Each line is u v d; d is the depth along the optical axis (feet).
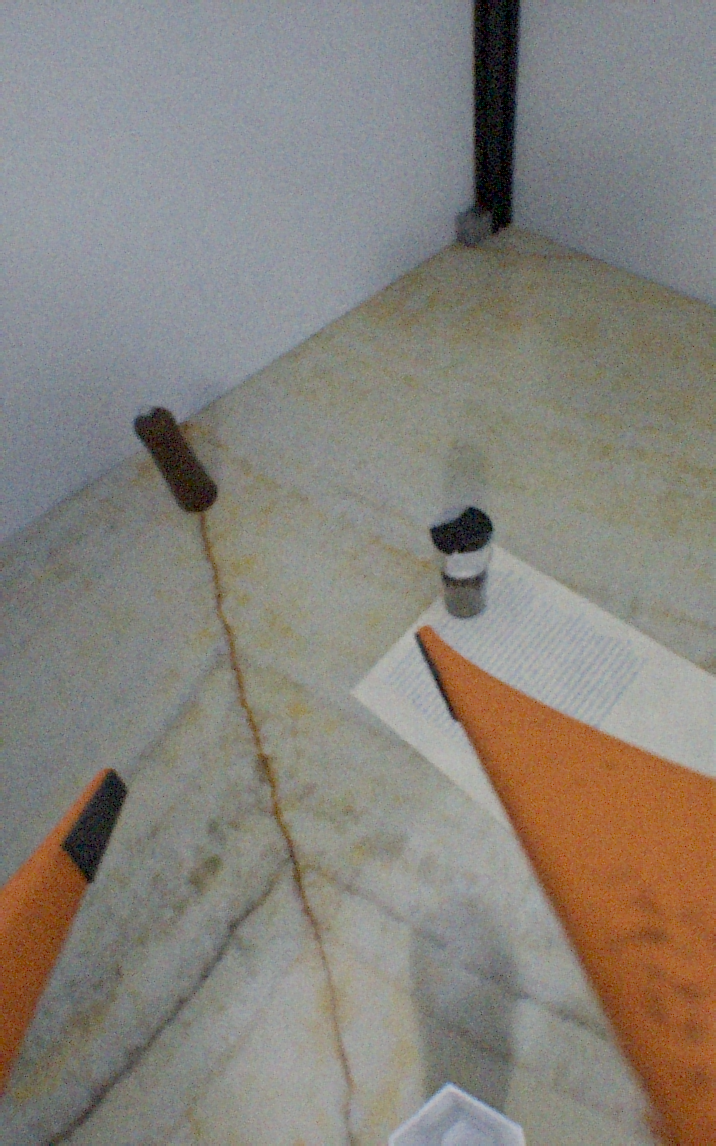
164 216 2.054
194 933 1.540
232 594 2.076
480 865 1.520
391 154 2.472
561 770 0.247
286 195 2.288
